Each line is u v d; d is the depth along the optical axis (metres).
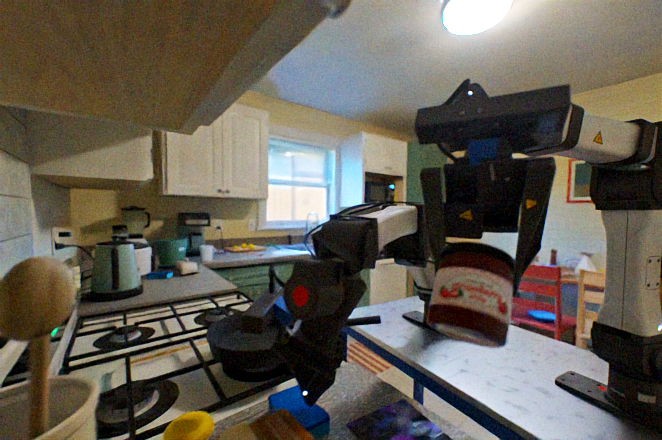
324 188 3.253
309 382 0.402
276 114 2.754
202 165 2.063
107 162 0.949
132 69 0.219
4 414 0.278
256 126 2.306
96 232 1.954
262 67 0.234
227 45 0.186
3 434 0.278
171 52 0.195
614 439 0.408
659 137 0.396
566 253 2.699
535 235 0.277
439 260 0.289
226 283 1.314
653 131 0.394
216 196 2.151
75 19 0.162
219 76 0.230
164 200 2.199
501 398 0.496
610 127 0.388
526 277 2.379
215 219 2.444
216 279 1.390
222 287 1.244
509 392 0.513
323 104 2.901
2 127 0.639
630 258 0.430
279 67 2.166
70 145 0.890
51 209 1.117
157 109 0.305
